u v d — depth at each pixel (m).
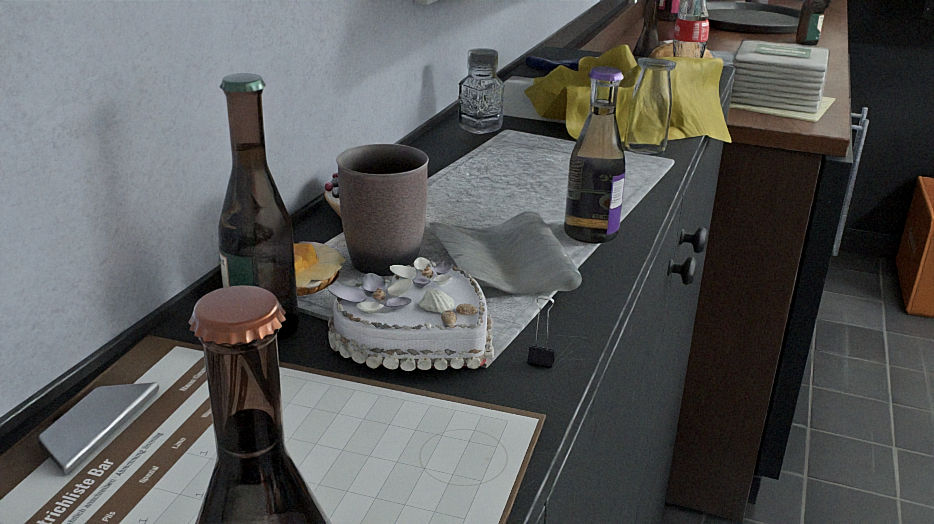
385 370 0.664
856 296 2.940
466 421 0.603
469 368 0.669
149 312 0.712
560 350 0.695
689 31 1.342
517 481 0.551
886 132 3.036
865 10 2.905
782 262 1.689
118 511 0.517
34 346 0.603
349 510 0.523
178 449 0.569
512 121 1.224
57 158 0.592
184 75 0.699
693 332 1.818
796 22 2.451
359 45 0.967
